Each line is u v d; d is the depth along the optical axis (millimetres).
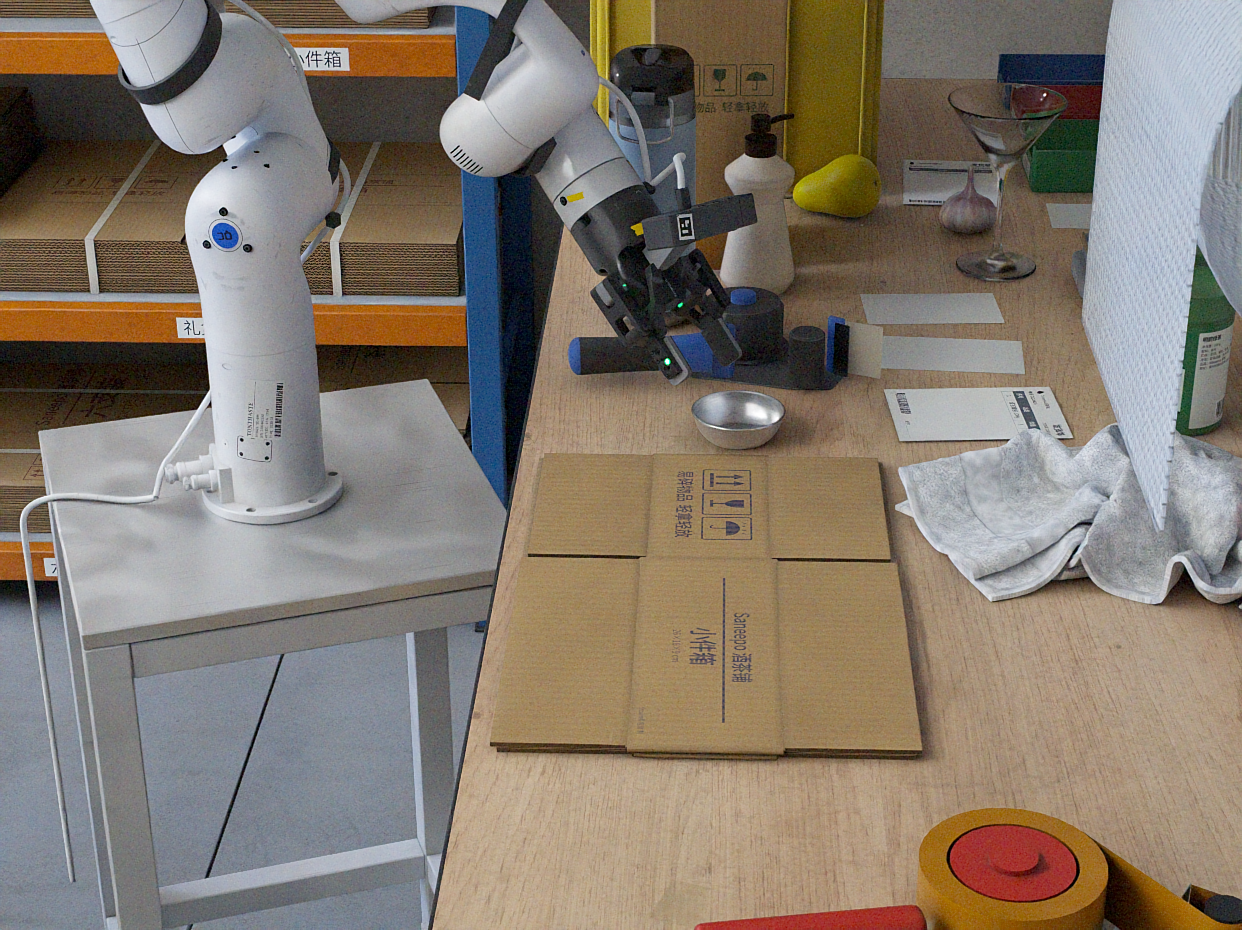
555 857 1401
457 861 1398
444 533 1976
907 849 1406
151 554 1945
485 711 1550
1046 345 2105
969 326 2146
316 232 3142
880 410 1980
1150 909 1298
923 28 3442
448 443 2137
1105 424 1952
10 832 2871
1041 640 1630
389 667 3221
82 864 2810
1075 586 1700
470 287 3070
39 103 3555
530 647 1609
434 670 2377
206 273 1912
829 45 2402
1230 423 1952
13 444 3418
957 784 1469
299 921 2706
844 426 1951
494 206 3017
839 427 1949
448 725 2412
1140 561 1705
